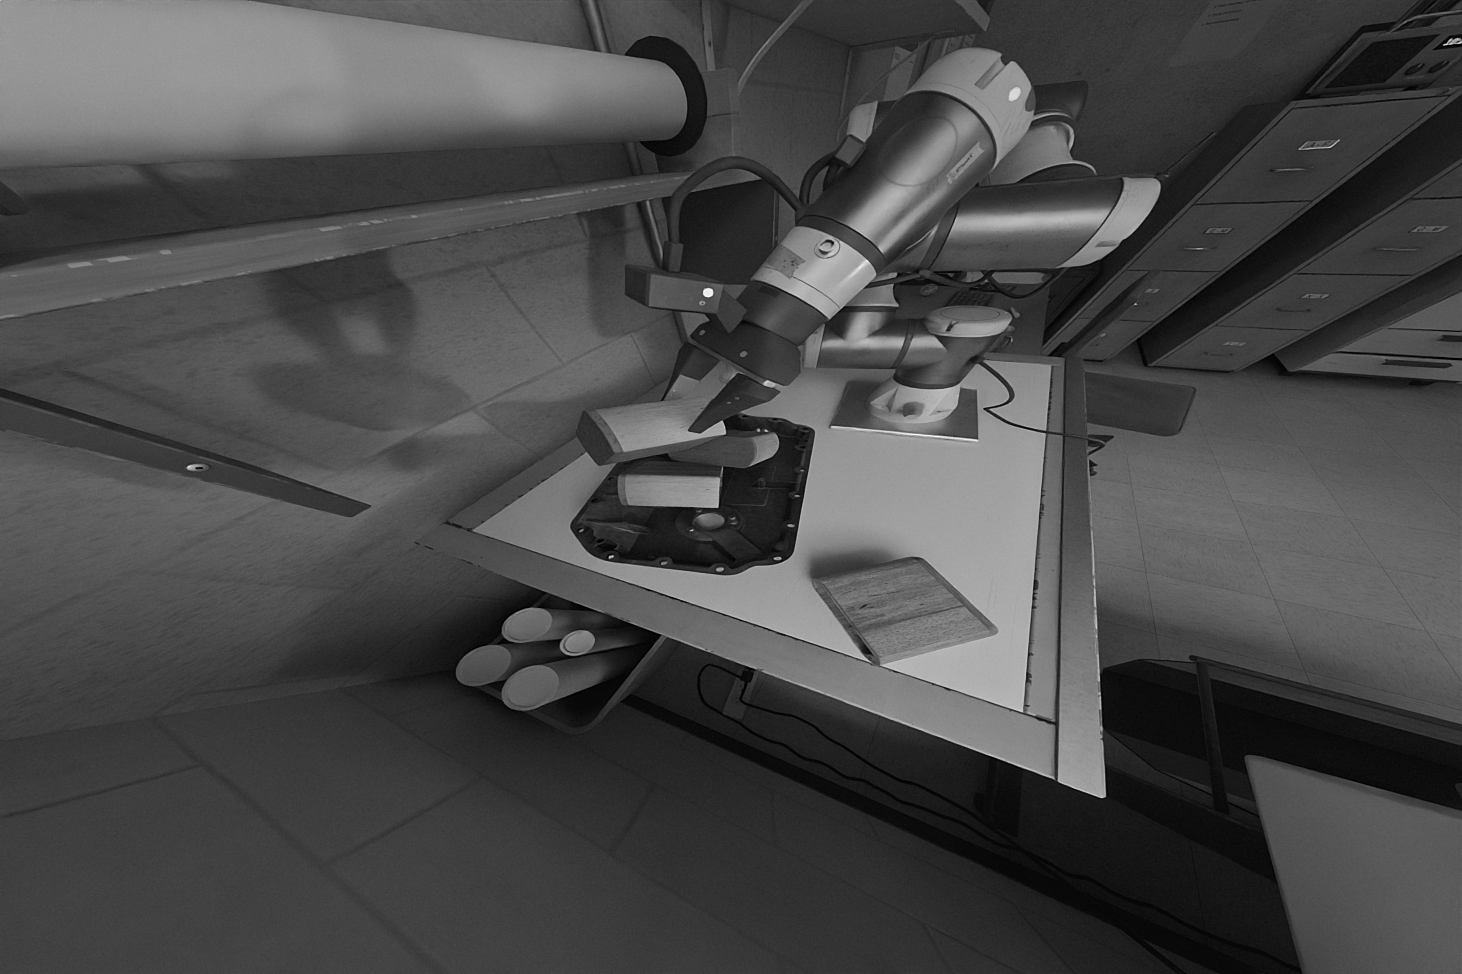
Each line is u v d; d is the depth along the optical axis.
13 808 0.266
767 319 0.217
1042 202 0.214
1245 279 1.705
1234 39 1.316
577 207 0.305
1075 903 0.627
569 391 0.641
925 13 0.626
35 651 0.303
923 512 0.420
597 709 0.672
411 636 0.628
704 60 0.532
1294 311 1.582
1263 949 0.620
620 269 0.598
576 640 0.585
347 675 0.563
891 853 0.601
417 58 0.229
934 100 0.149
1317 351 1.762
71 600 0.305
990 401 0.582
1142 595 1.091
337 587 0.482
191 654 0.390
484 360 0.489
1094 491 1.408
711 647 0.320
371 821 0.350
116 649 0.342
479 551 0.419
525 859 0.364
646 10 0.436
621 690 0.614
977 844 0.733
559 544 0.421
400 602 0.575
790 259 0.195
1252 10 1.256
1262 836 0.396
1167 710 0.689
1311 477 1.389
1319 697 0.553
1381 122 1.115
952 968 0.401
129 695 0.366
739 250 0.635
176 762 0.346
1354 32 1.239
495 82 0.263
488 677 0.537
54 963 0.201
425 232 0.233
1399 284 1.425
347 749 0.436
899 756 0.845
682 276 0.179
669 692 0.979
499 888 0.325
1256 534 1.220
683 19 0.477
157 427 0.297
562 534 0.432
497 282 0.453
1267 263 1.632
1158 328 2.156
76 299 0.152
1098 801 0.768
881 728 0.888
